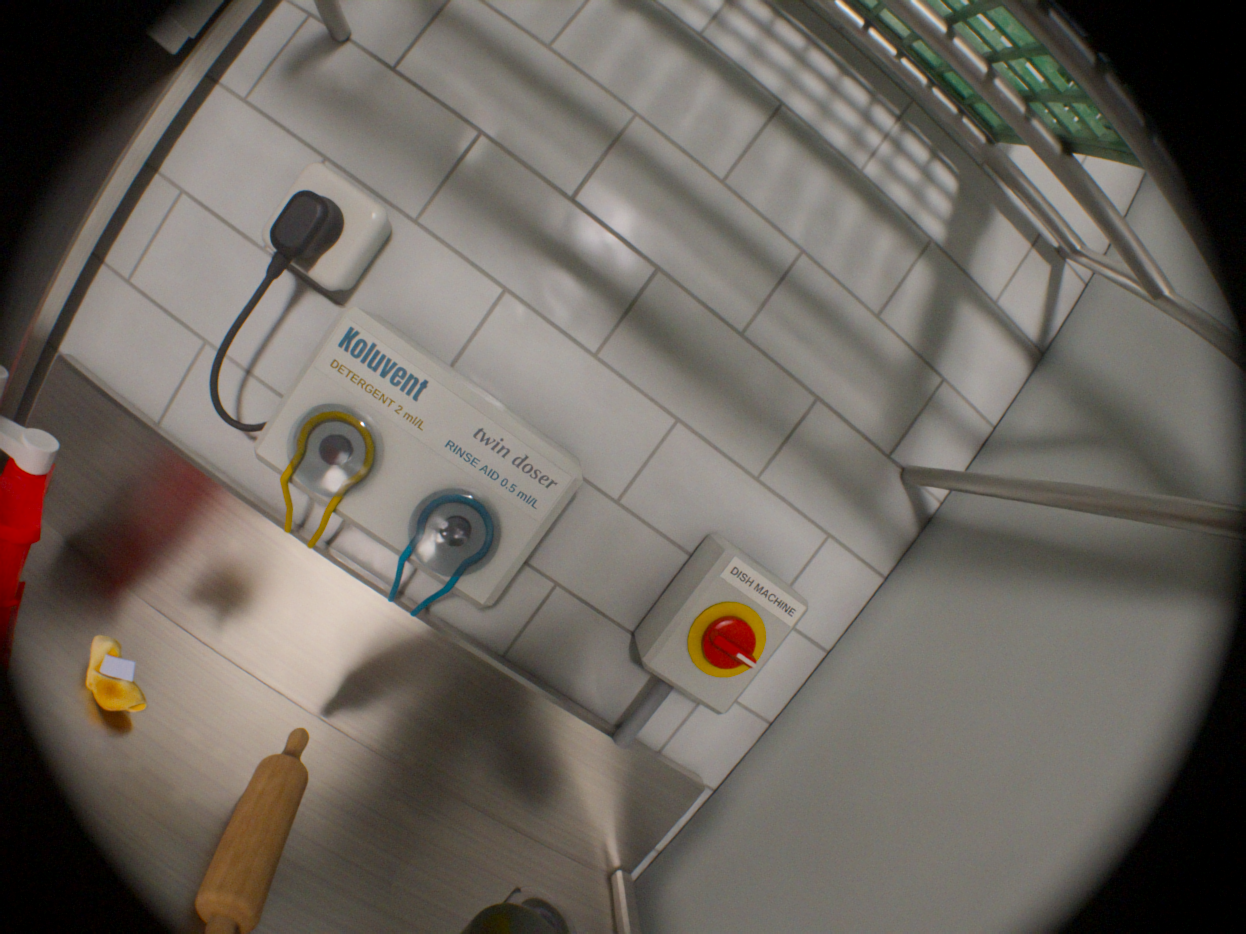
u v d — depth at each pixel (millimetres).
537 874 516
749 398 535
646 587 554
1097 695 320
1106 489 341
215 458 494
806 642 580
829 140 506
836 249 522
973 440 566
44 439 332
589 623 553
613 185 494
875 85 501
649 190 497
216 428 490
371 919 368
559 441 523
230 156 455
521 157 482
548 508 443
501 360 507
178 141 447
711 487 545
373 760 515
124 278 460
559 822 558
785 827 479
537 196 489
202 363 480
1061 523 424
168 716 400
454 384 426
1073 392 490
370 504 429
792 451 547
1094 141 305
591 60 475
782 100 496
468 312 498
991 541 480
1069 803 294
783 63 491
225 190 459
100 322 463
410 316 494
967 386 556
